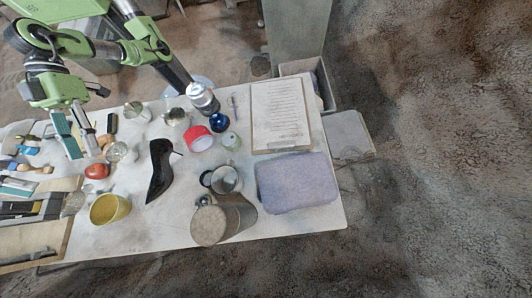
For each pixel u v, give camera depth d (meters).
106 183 0.619
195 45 1.879
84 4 0.569
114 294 1.010
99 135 0.694
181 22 2.035
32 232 0.570
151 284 1.024
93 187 0.564
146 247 0.531
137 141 0.664
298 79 0.670
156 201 0.576
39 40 0.349
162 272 1.077
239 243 1.164
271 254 1.055
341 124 0.917
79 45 0.412
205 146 0.613
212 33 1.912
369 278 0.839
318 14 1.057
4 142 0.686
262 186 0.459
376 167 1.155
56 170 0.661
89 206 0.545
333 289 0.824
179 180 0.591
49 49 0.366
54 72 0.357
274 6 0.983
